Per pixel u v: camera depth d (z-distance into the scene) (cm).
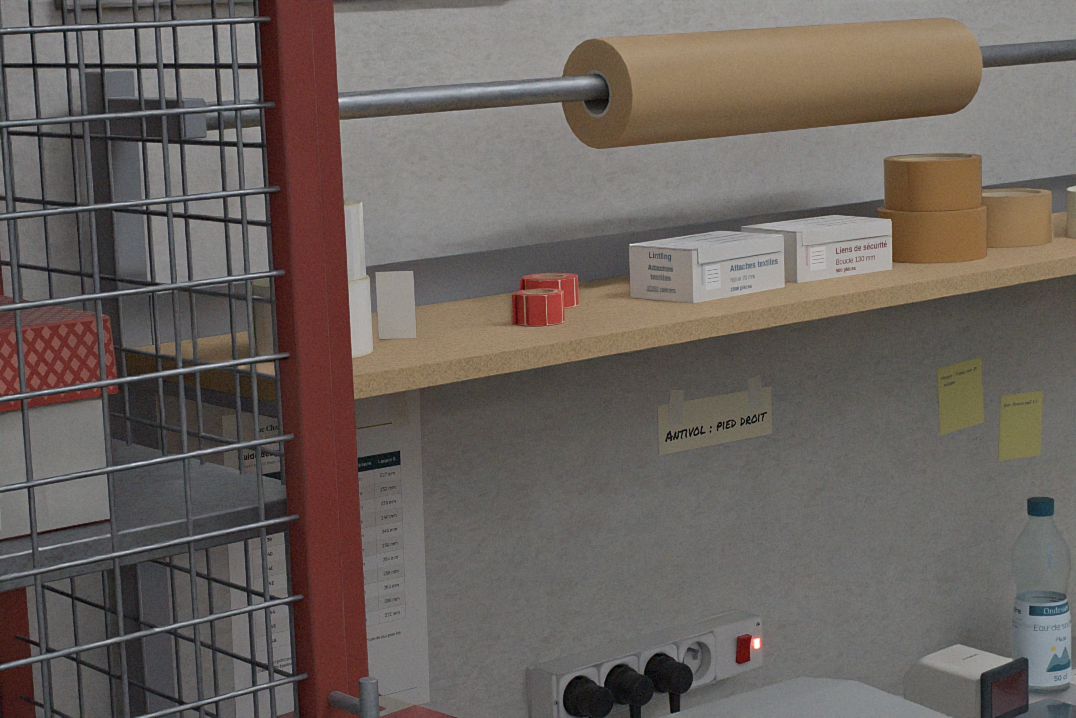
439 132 209.3
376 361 173.3
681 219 229.6
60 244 186.1
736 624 234.6
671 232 221.5
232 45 134.6
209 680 199.3
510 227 215.7
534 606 222.2
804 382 243.2
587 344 181.4
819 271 209.7
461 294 205.9
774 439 241.2
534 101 195.3
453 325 190.3
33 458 137.7
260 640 202.2
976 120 256.8
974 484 262.8
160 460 133.9
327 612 141.5
